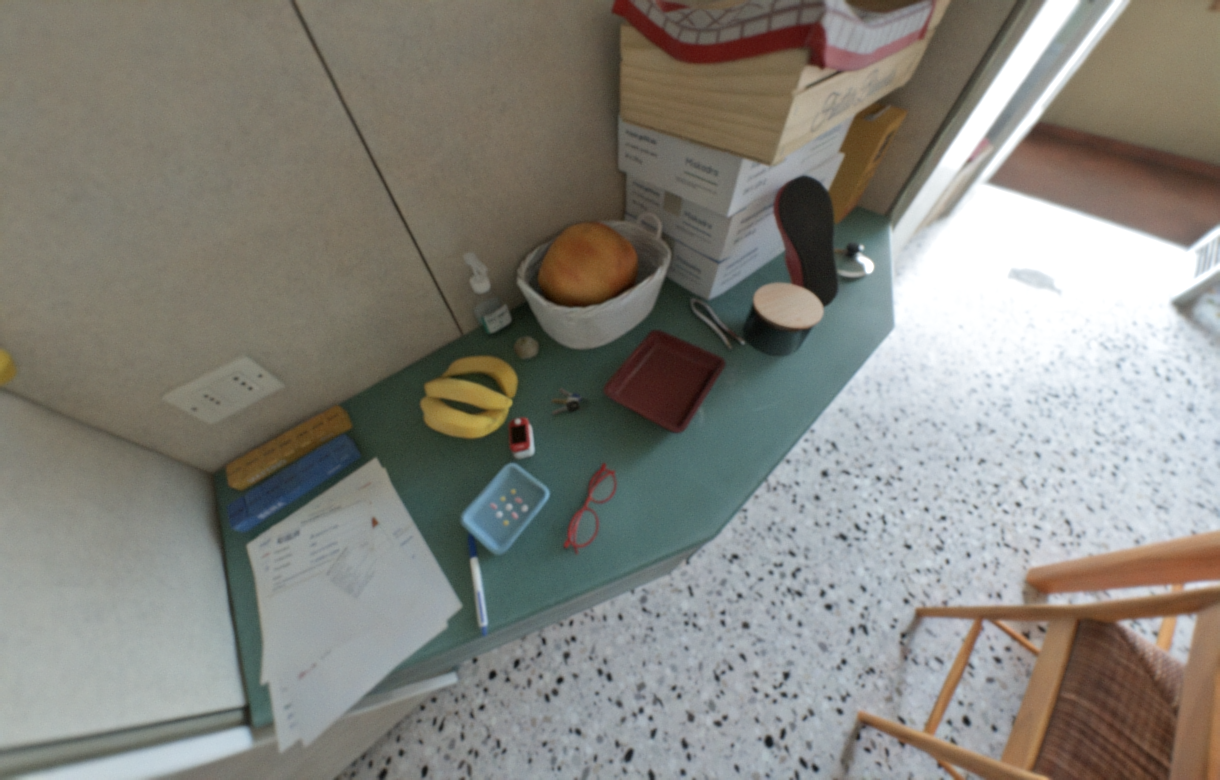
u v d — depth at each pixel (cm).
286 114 38.7
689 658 94.4
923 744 67.2
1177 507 110.7
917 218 125.8
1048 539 107.4
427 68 44.3
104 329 39.3
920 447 127.8
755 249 76.2
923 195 106.4
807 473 123.9
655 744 84.6
